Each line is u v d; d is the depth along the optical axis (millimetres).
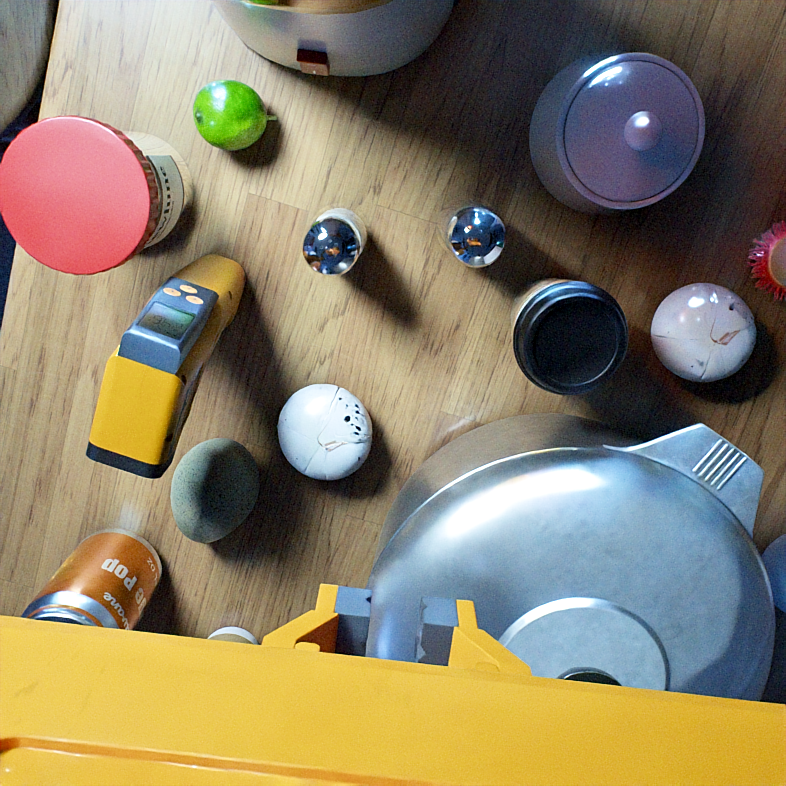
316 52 449
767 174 549
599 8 522
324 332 581
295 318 578
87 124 432
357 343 583
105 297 576
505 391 591
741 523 498
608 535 466
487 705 173
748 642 487
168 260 568
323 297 574
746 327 532
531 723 169
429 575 479
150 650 177
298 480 611
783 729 178
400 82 536
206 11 525
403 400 594
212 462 554
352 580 633
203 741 153
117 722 155
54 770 145
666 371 586
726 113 539
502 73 533
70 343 585
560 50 529
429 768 154
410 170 550
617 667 478
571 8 523
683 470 495
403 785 151
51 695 160
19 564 632
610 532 465
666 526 468
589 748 164
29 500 618
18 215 445
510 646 476
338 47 436
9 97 807
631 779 157
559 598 472
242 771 151
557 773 157
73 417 600
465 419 597
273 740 156
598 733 169
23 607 642
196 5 524
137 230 446
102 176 439
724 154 546
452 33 527
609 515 466
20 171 439
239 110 503
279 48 460
